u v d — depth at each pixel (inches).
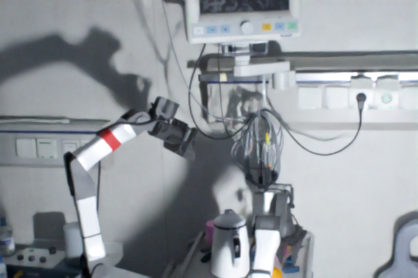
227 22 75.71
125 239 101.63
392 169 90.26
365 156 90.55
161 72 93.34
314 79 83.96
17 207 104.11
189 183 96.96
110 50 94.02
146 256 101.66
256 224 68.01
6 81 98.68
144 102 95.05
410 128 85.32
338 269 95.76
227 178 95.53
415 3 83.98
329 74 83.40
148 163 97.45
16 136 96.81
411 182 90.20
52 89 97.47
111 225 101.48
